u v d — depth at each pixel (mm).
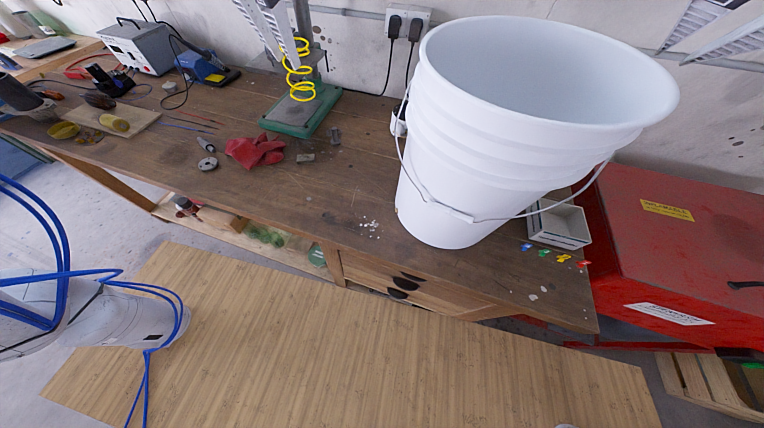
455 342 513
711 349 639
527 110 429
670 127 658
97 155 694
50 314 280
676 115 631
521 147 234
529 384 471
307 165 674
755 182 697
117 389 464
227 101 858
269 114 757
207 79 900
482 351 503
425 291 745
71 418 1021
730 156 665
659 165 751
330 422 438
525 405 453
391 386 469
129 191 1307
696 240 550
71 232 1542
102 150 706
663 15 499
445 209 372
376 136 748
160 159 685
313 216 575
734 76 536
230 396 459
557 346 509
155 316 443
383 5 655
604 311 672
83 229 1555
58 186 1764
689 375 1018
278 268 1409
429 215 433
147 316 426
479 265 505
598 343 1011
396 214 579
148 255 1453
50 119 772
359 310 549
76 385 468
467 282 484
